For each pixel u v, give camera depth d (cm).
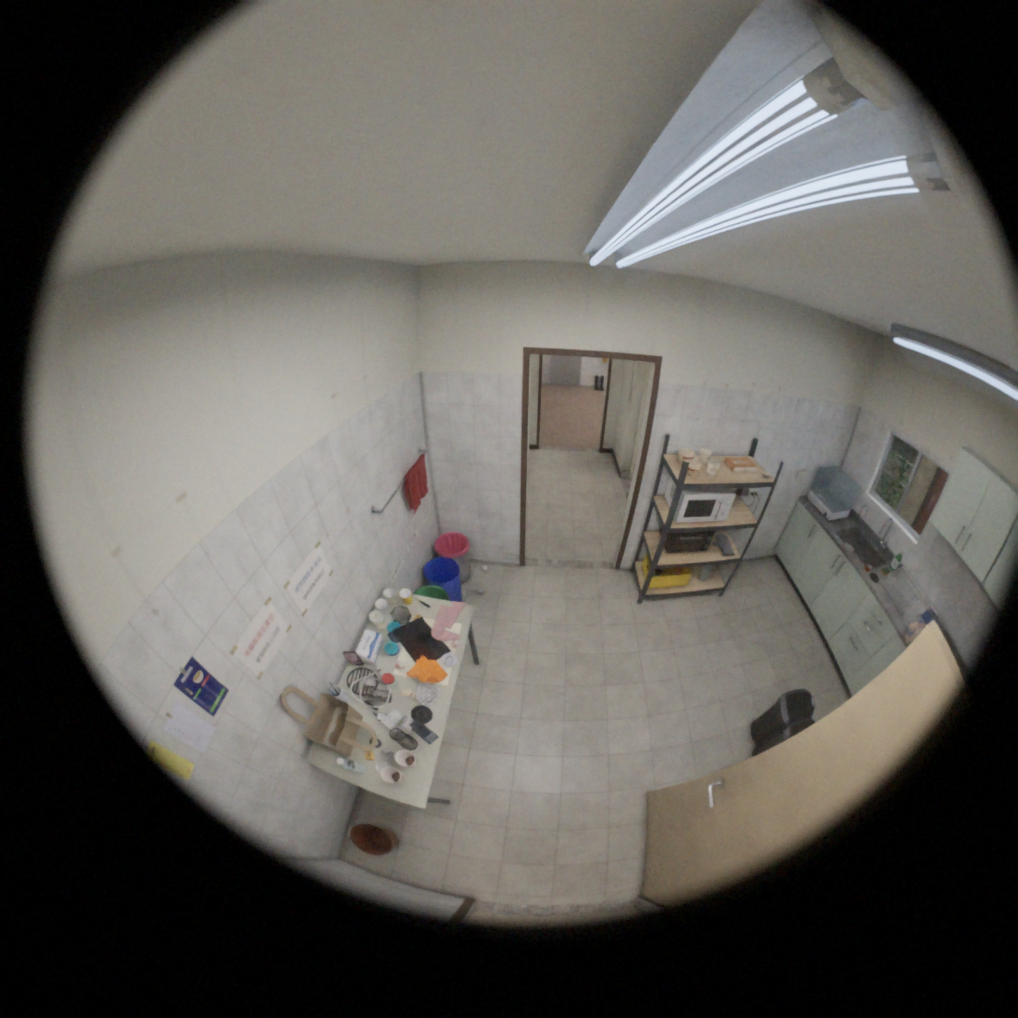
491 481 268.6
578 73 17.1
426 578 229.0
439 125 27.3
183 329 49.1
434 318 222.7
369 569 162.5
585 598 263.9
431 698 109.9
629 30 9.9
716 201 35.7
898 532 137.0
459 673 187.5
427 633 150.0
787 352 206.8
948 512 71.4
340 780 69.8
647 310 209.4
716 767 93.7
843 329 190.0
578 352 223.9
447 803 82.3
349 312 138.0
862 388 205.6
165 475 44.9
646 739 131.0
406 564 216.2
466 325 223.3
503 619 240.9
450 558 251.9
